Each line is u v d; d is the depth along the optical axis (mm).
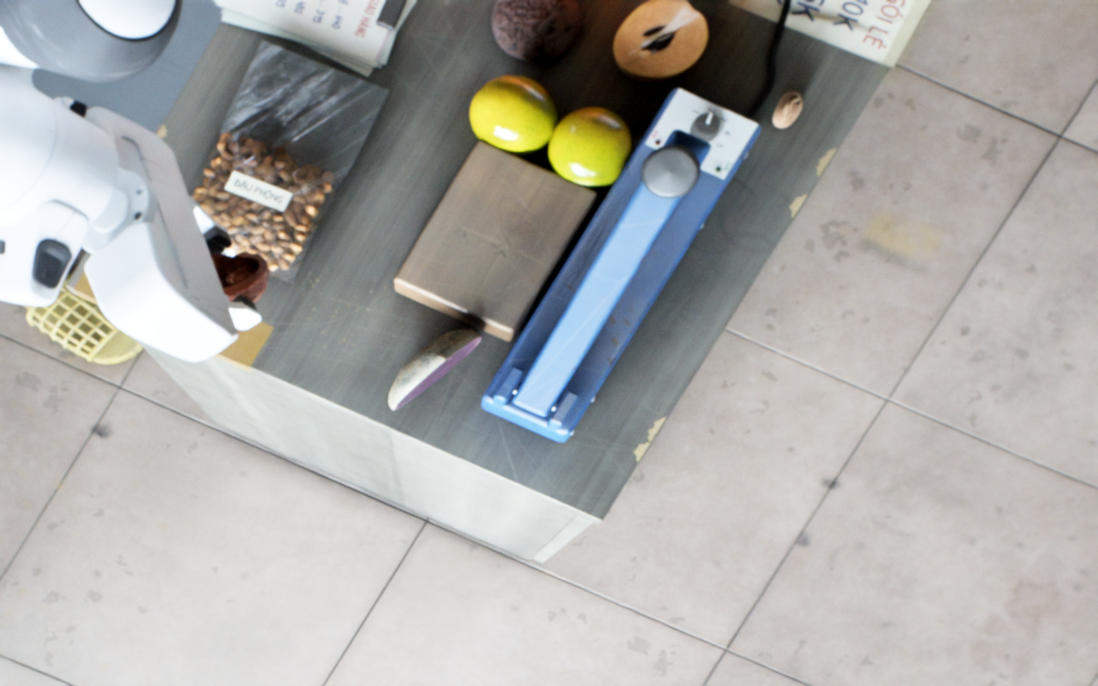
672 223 1257
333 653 2075
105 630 2068
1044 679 2096
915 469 2083
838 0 1307
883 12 1308
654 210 1148
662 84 1306
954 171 2071
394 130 1303
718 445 2077
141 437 2061
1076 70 2070
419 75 1302
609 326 1258
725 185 1259
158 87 2033
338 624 2074
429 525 2072
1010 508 2087
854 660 2090
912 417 2081
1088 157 2074
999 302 2078
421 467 1523
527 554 1990
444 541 2073
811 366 2075
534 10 1279
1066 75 2069
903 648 2091
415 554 2073
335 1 1292
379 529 2071
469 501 1647
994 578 2090
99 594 2067
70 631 2067
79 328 2036
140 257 933
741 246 1312
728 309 1314
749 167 1310
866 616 2088
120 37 791
